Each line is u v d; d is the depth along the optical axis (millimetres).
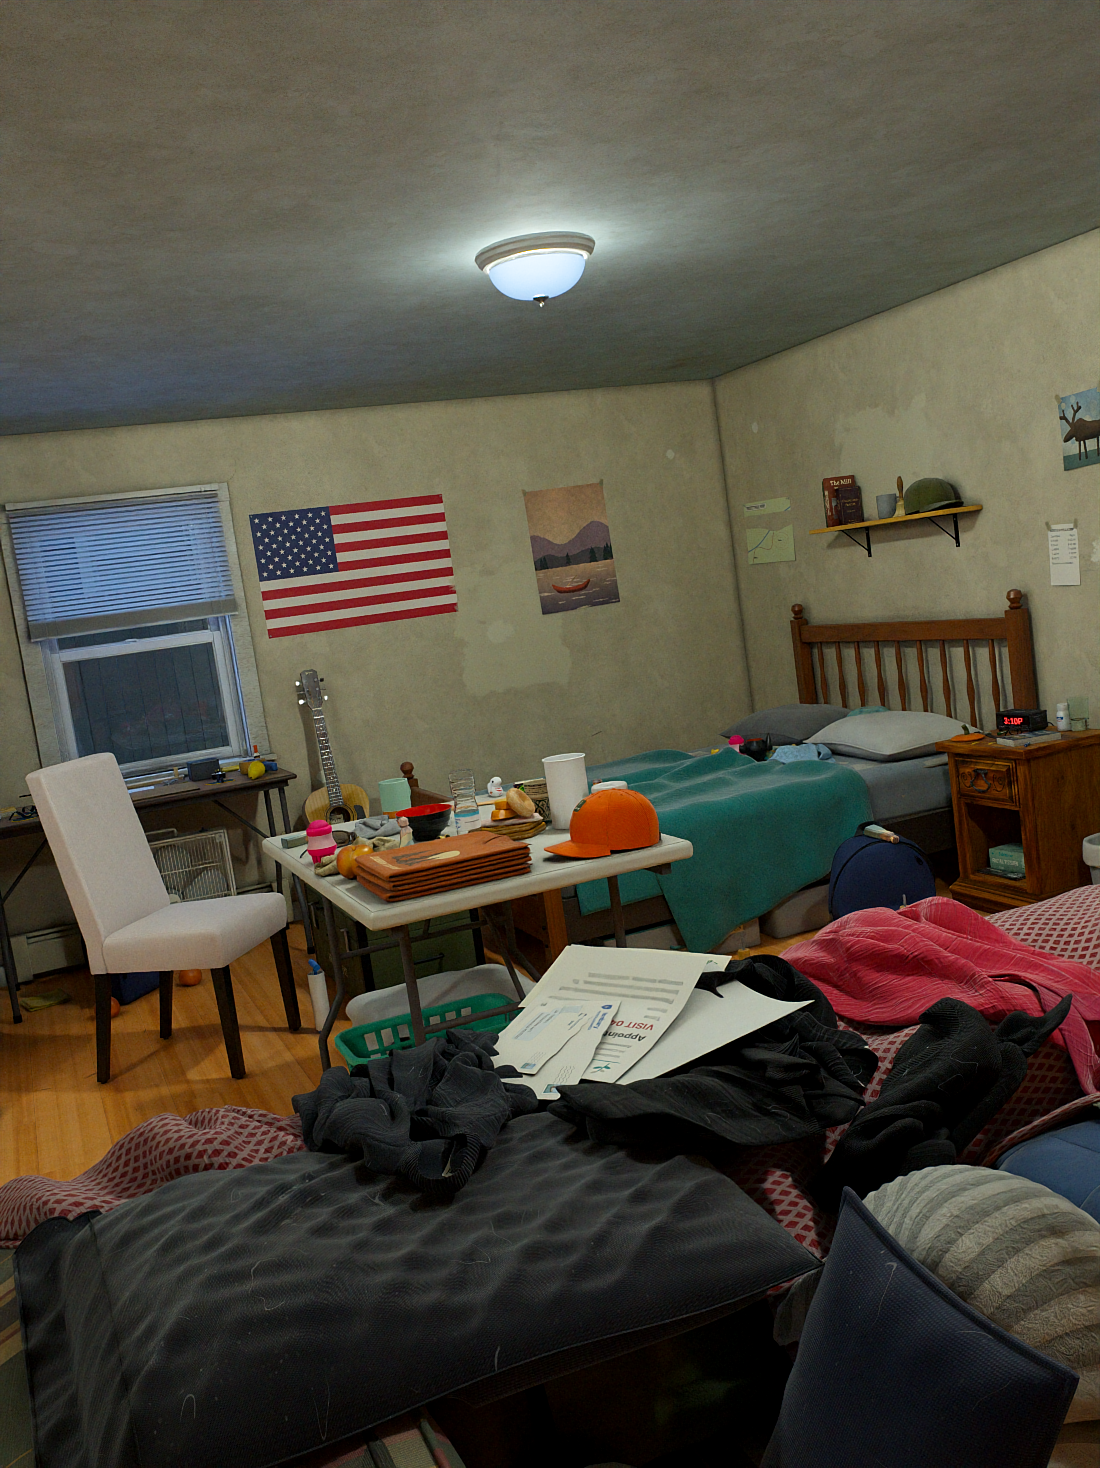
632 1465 1306
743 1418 1445
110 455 5626
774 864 4603
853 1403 1015
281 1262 1131
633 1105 1357
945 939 1817
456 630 6261
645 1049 1623
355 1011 4184
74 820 4119
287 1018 4417
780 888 4614
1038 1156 1505
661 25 2233
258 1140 1508
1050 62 2681
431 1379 1074
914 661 5615
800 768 4936
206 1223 1195
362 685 6101
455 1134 1304
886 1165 1391
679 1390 1315
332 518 6005
